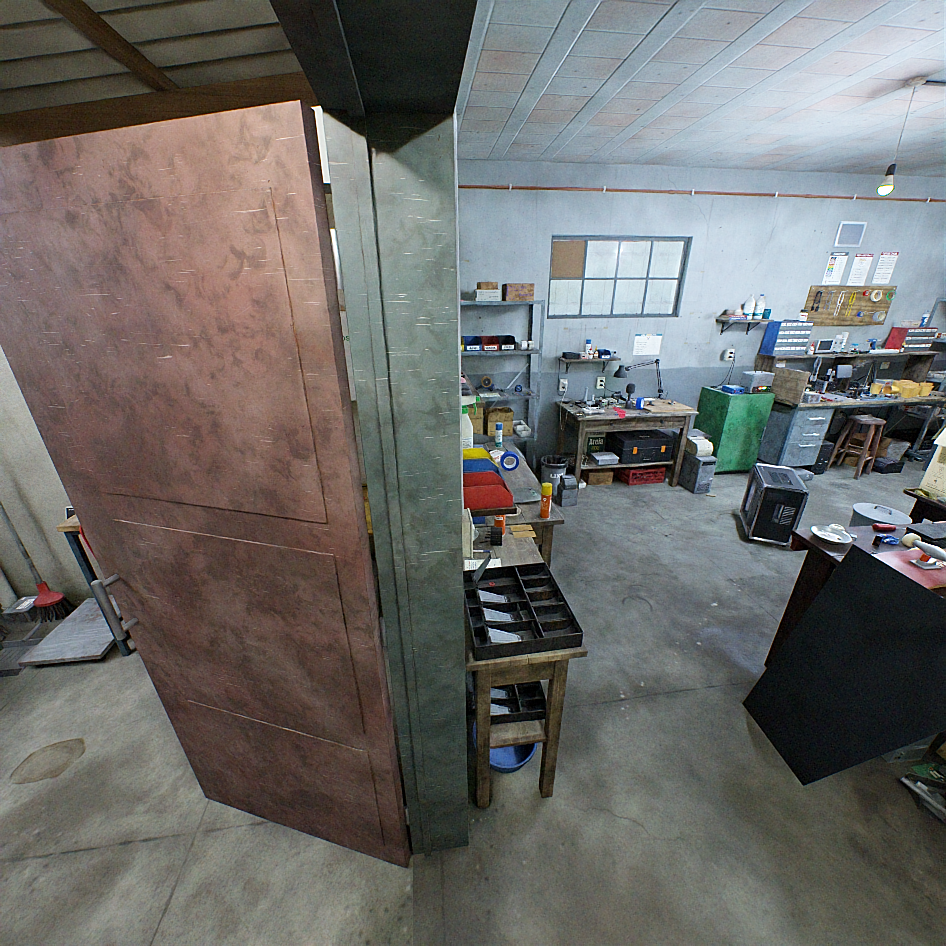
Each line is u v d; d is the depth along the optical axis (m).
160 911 1.277
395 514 0.864
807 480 4.223
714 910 1.270
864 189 3.833
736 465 4.332
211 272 0.691
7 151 0.705
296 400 0.747
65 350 0.846
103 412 0.887
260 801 1.445
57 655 2.126
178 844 1.439
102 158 0.665
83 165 0.679
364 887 1.331
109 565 1.118
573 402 4.198
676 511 3.662
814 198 3.807
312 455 0.786
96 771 1.666
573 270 3.843
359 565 0.873
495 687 1.604
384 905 1.290
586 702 1.941
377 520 0.876
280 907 1.287
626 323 4.039
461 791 1.300
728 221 3.788
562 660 1.278
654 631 2.350
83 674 2.105
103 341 0.810
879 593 1.467
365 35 0.430
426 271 0.699
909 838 1.430
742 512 3.520
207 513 0.933
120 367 0.825
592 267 5.197
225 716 1.270
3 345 0.893
